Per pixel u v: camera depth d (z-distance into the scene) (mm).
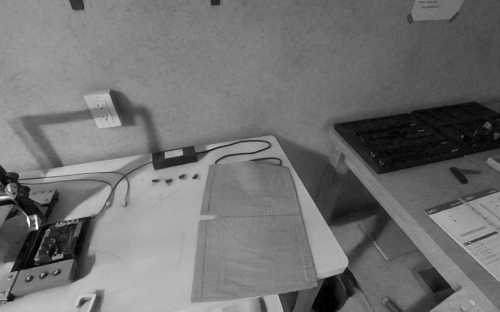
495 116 1109
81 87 738
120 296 541
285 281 566
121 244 637
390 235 1414
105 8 637
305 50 854
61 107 758
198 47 756
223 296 540
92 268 588
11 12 594
